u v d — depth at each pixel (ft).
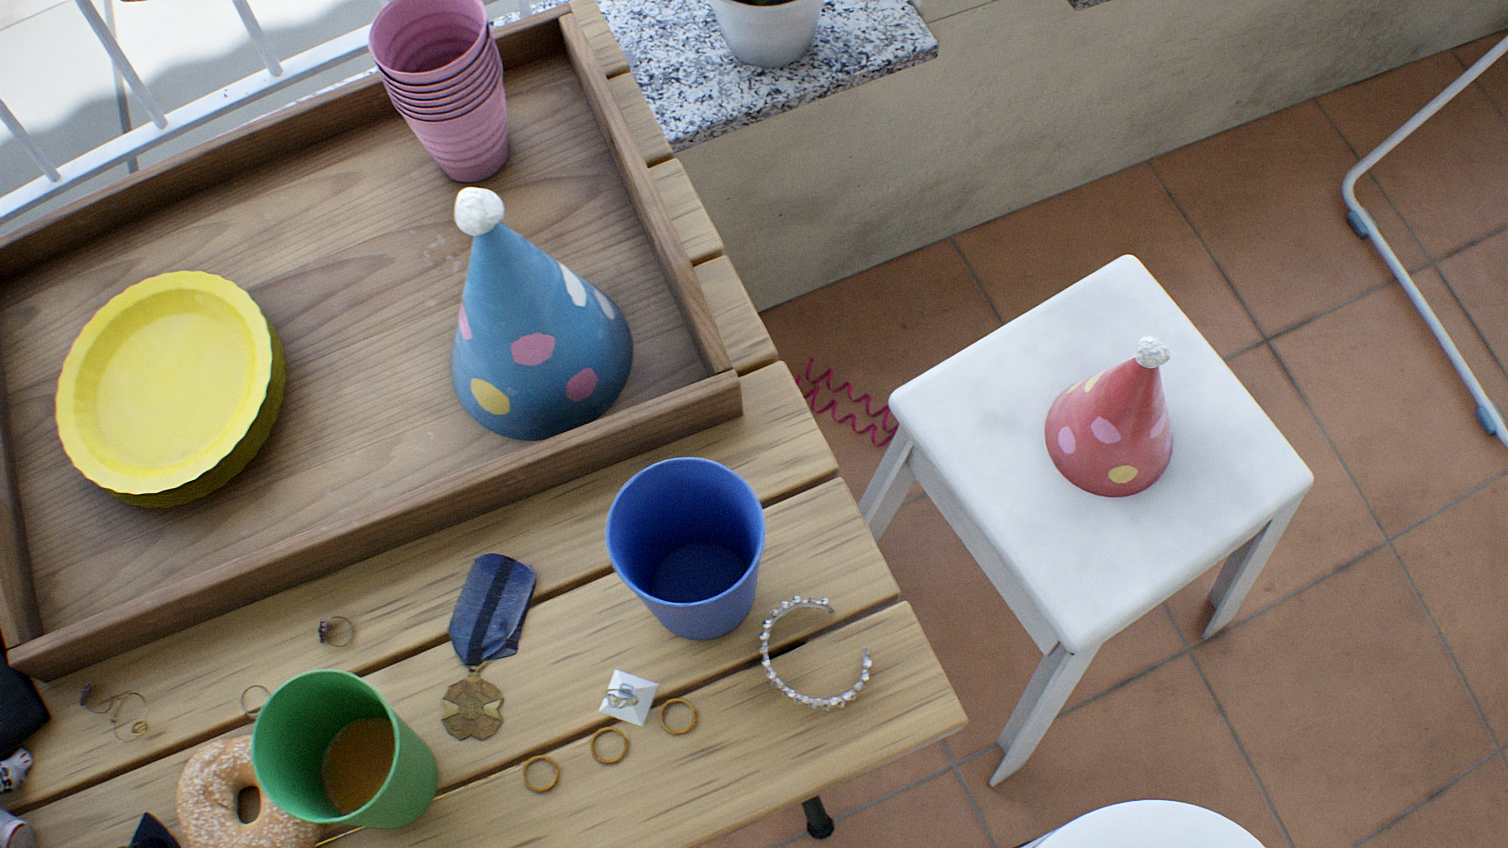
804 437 2.501
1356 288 5.306
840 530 2.426
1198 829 3.127
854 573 2.393
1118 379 3.189
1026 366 3.626
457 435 2.498
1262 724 4.607
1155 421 3.261
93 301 2.662
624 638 2.361
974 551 3.680
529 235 2.668
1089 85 4.821
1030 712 4.185
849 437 5.124
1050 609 3.361
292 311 2.623
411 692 2.334
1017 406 3.579
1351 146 5.599
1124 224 5.460
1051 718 4.035
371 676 2.348
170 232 2.720
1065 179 5.440
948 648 4.782
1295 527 4.902
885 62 3.923
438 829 2.233
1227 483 3.467
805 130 4.341
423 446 2.492
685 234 2.687
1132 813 3.161
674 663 2.340
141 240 2.717
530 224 2.678
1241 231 5.431
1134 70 4.855
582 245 2.653
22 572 2.367
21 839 2.168
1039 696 4.046
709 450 2.498
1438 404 5.080
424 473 2.470
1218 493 3.457
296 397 2.545
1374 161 5.308
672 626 2.257
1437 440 5.017
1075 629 3.330
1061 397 3.534
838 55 3.934
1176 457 3.502
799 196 4.696
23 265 2.685
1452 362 5.108
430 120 2.460
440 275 2.640
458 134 2.519
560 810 2.242
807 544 2.418
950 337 5.277
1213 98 5.321
